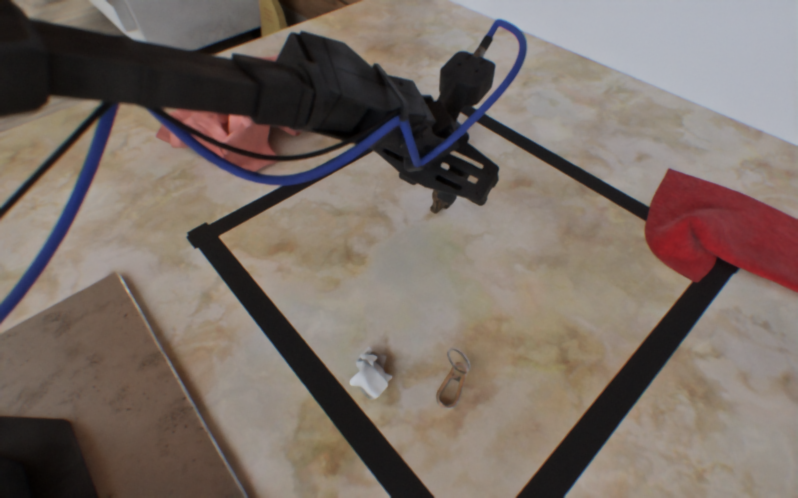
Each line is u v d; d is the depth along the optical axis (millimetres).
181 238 553
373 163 643
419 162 368
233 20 2302
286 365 442
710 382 426
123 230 563
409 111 326
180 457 379
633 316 473
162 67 208
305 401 418
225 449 391
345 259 528
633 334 460
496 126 698
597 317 473
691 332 460
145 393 416
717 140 668
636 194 595
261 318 477
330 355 448
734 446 388
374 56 849
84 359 439
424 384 428
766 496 363
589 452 386
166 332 468
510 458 384
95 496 356
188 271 520
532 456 385
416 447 391
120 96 202
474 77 422
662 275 508
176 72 211
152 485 366
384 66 824
